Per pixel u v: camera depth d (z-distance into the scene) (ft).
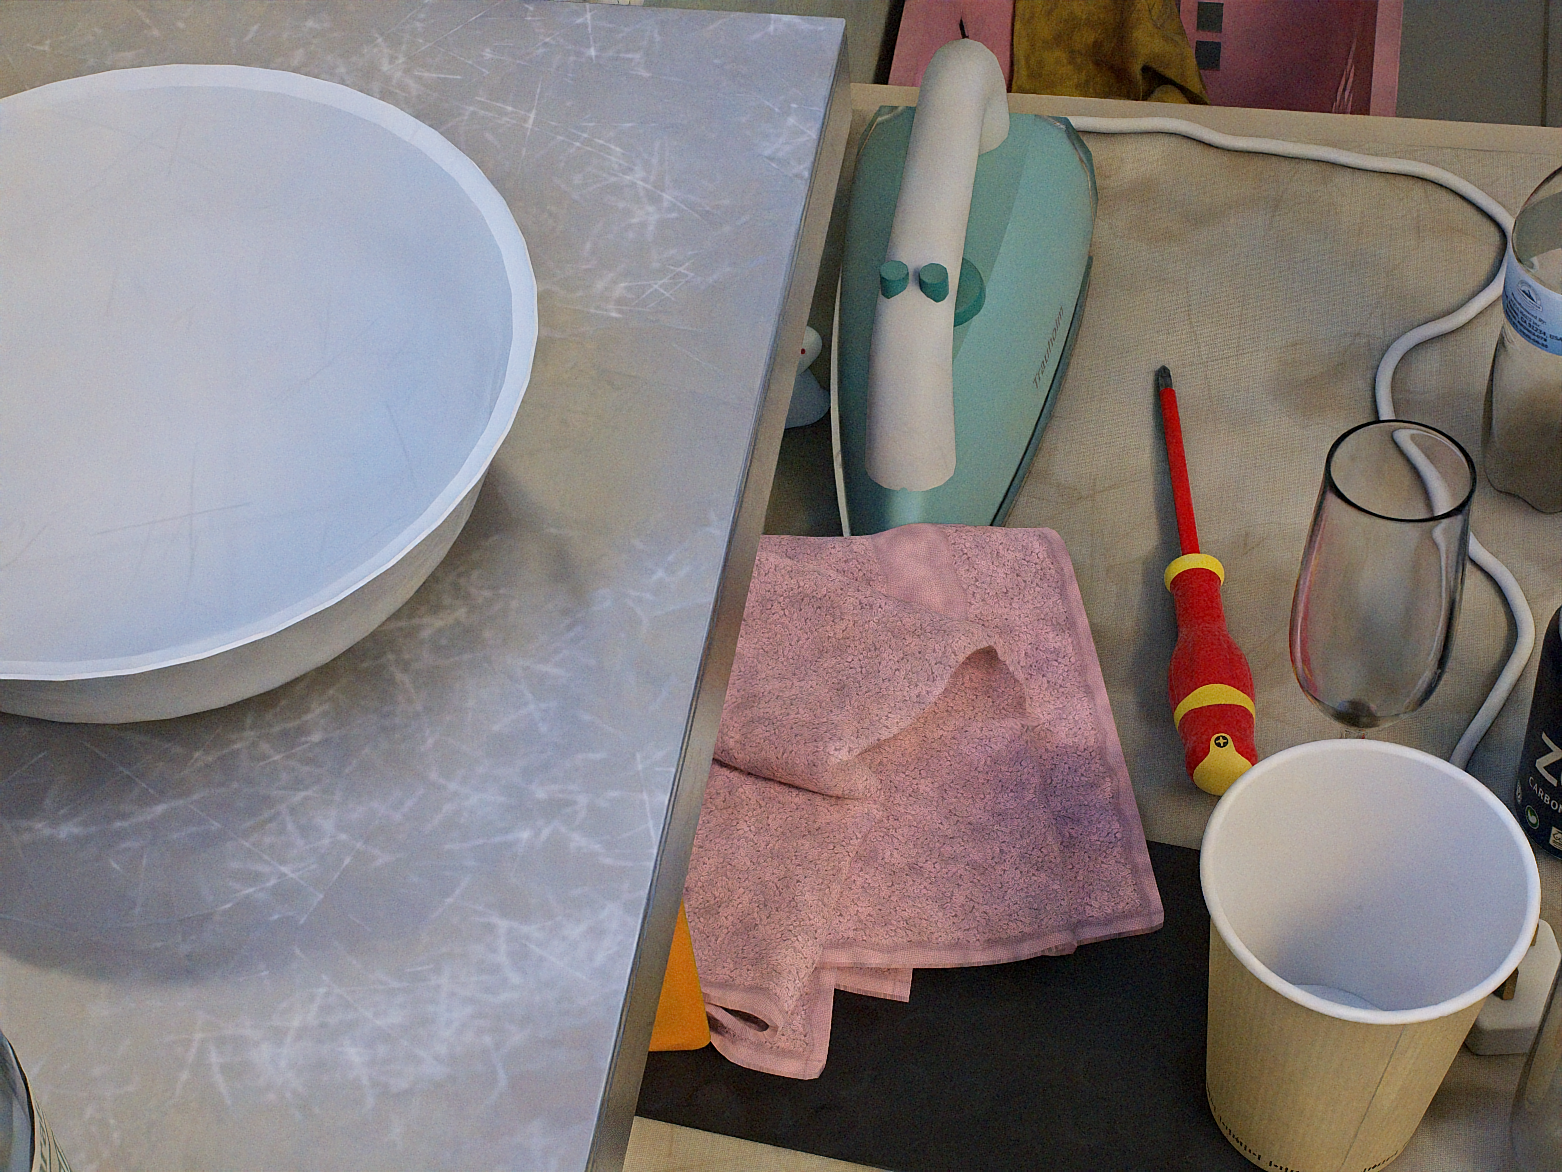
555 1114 1.829
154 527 2.110
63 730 2.023
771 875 4.130
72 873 1.955
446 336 2.127
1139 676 4.445
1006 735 4.321
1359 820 3.837
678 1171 4.015
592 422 2.155
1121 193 5.031
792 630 4.277
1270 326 4.835
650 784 1.967
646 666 2.024
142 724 2.022
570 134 2.331
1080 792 4.306
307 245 2.190
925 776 4.265
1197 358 4.805
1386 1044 3.600
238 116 2.159
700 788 2.061
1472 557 4.520
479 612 2.060
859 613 4.237
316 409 2.160
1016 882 4.169
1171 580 4.477
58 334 2.190
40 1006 1.897
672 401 2.162
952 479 4.457
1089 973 4.143
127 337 2.195
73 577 2.088
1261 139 5.052
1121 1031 4.087
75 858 1.961
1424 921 3.898
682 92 2.351
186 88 2.152
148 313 2.200
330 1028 1.874
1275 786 3.758
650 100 2.348
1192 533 4.536
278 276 2.198
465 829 1.956
